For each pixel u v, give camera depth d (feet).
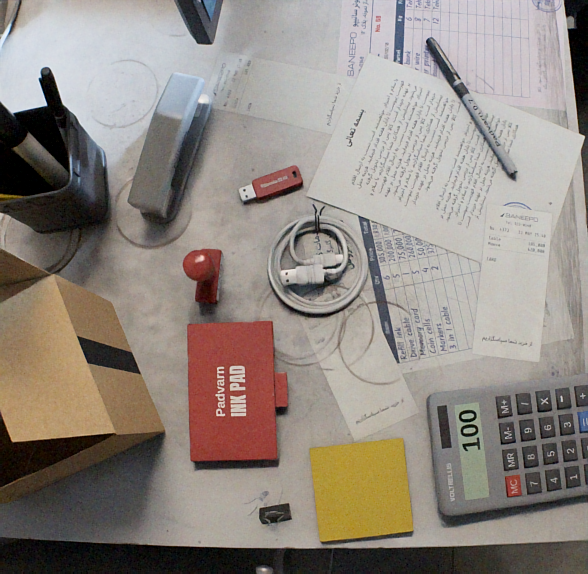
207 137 1.957
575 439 1.797
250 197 1.911
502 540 1.809
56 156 1.907
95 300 1.736
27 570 2.274
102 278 1.904
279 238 1.882
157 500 1.825
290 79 1.977
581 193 1.933
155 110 1.793
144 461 1.838
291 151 1.950
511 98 1.970
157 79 1.982
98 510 1.821
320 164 1.938
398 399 1.856
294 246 1.914
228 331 1.839
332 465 1.811
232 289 1.899
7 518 1.816
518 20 2.005
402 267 1.904
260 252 1.912
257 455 1.797
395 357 1.873
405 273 1.902
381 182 1.932
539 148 1.948
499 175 1.936
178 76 1.831
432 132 1.952
